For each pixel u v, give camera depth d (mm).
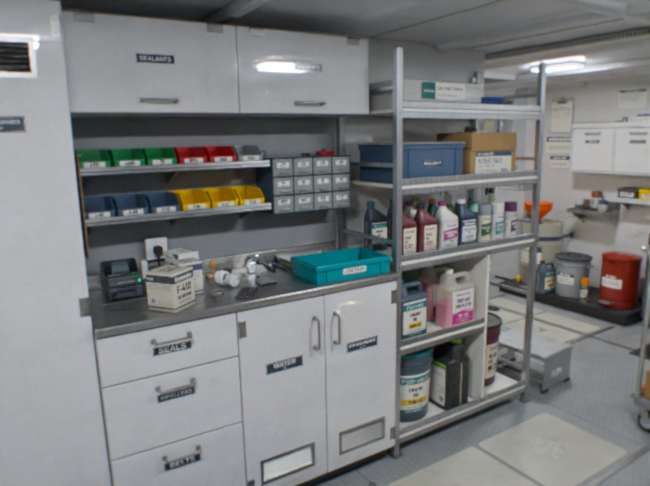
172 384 1762
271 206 2227
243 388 1910
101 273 1974
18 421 1529
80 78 1642
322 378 2095
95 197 1978
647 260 3916
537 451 2433
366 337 2184
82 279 1569
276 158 2184
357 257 2383
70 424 1611
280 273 2240
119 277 1877
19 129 1421
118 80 1703
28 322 1506
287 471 2077
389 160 2297
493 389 2851
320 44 2077
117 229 2045
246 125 2265
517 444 2496
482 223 2579
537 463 2341
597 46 2837
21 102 1414
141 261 1962
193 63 1825
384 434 2323
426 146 2304
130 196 2046
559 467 2306
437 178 2304
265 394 1964
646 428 2558
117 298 1883
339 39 2119
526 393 2908
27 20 1391
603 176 4594
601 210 4440
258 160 2098
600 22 2245
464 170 2541
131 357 1674
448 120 2903
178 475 1823
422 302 2414
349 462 2241
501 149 2587
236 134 2247
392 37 2567
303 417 2074
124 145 2012
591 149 4423
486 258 2568
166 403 1760
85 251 1627
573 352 3554
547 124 5009
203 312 1771
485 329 2633
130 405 1695
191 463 1843
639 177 4325
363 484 2235
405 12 2056
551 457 2382
